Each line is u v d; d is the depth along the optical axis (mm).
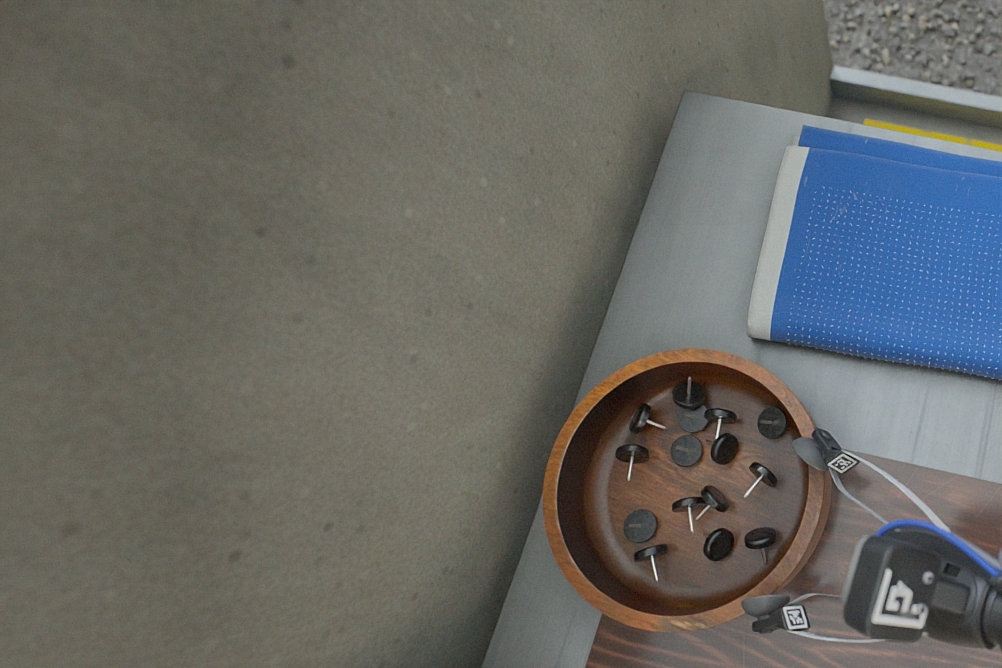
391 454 480
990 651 580
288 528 412
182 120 314
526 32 525
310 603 439
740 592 573
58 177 276
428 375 499
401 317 463
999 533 606
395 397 473
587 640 584
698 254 678
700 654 580
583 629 586
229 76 330
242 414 370
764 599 484
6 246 266
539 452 664
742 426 617
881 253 657
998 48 2152
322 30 369
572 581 526
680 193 696
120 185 297
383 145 421
